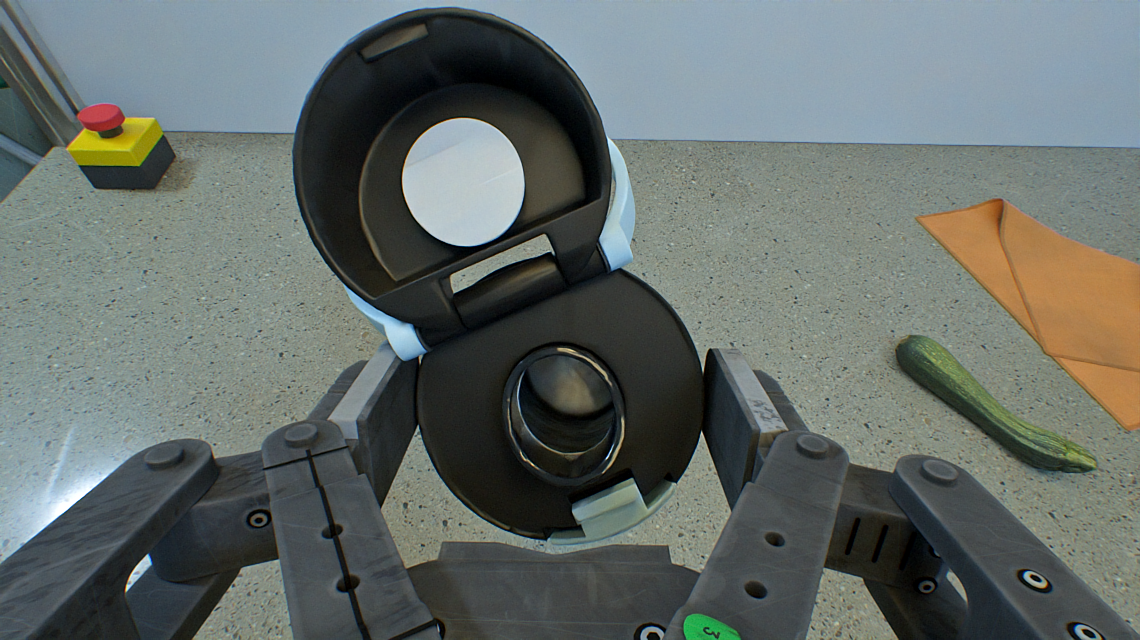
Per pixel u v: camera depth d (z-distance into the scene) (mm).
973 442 520
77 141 647
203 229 644
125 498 81
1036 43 732
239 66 700
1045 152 844
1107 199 776
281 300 584
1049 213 748
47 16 646
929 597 94
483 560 76
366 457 106
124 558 74
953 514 84
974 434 526
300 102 739
